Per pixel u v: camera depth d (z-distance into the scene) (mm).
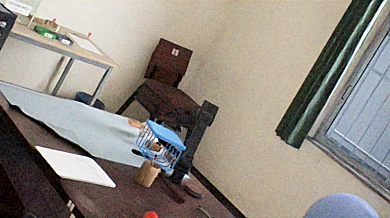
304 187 5571
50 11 5557
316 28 5905
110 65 5359
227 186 6097
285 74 5996
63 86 5952
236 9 6583
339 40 5557
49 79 5840
